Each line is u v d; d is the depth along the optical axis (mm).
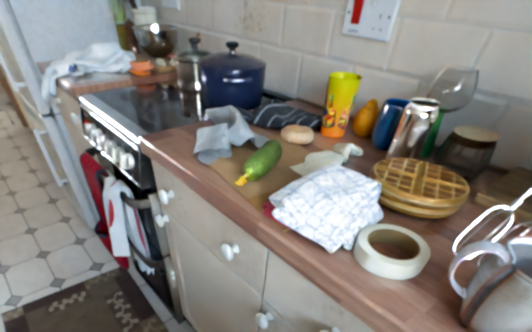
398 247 469
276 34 943
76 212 2137
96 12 1328
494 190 556
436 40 648
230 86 872
